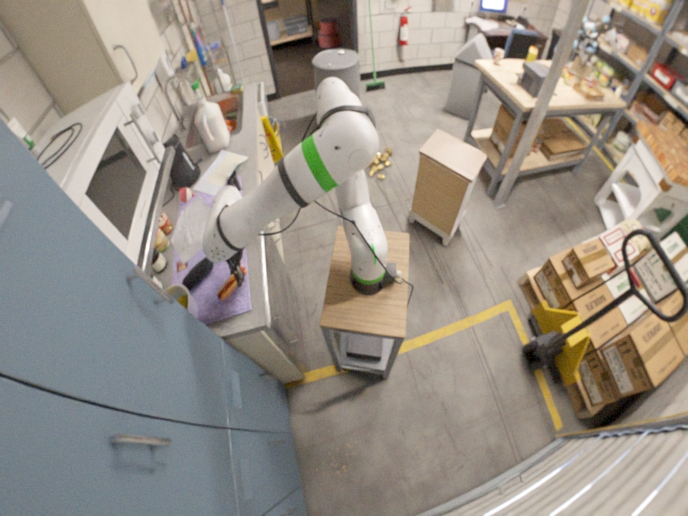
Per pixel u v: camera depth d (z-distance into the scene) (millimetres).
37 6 415
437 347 1737
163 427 458
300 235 2250
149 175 715
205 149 1472
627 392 1021
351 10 2785
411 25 3020
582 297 1400
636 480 574
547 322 1574
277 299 1231
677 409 807
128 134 617
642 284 1385
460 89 2731
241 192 1254
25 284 232
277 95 3349
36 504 165
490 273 1970
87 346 324
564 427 1371
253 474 806
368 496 1330
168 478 417
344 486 1365
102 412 318
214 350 805
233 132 1523
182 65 1644
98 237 396
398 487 1343
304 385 1674
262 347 1093
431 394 1593
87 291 349
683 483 412
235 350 984
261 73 3062
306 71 3768
